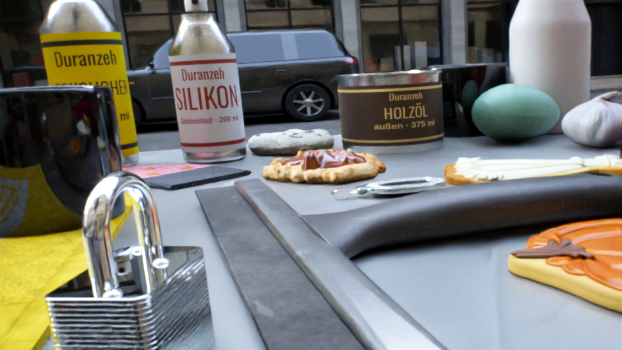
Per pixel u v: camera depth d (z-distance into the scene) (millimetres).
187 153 510
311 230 249
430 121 510
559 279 198
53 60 475
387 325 158
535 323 175
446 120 585
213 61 487
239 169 449
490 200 254
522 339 166
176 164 491
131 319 134
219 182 421
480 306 189
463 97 574
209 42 485
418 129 505
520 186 263
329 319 172
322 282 192
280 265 219
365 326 159
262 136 551
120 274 150
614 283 184
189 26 487
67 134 283
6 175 278
